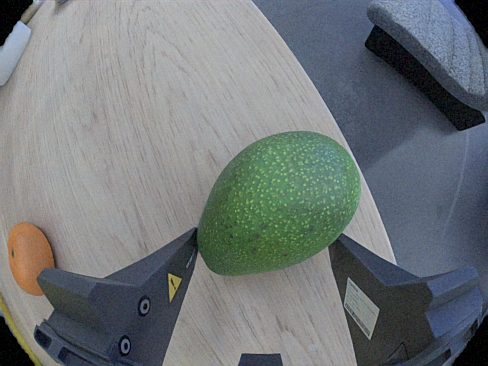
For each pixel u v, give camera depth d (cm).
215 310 14.1
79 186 15.8
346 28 98.7
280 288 13.6
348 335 12.8
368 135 96.4
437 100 86.3
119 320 5.8
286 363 13.3
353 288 8.6
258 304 13.8
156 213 14.8
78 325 5.2
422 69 78.2
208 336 14.1
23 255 12.1
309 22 101.4
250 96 14.3
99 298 5.1
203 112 14.6
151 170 15.0
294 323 13.4
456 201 87.8
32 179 16.9
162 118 15.0
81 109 16.1
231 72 14.5
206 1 15.0
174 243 10.4
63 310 5.3
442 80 67.3
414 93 93.1
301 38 101.7
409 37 63.3
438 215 89.5
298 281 13.5
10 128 18.4
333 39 99.5
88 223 15.6
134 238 15.0
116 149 15.4
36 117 17.3
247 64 14.4
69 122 16.3
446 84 66.9
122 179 15.2
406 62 83.5
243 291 13.9
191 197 14.5
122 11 16.2
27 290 11.9
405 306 5.1
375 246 12.9
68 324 5.0
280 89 14.0
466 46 52.3
